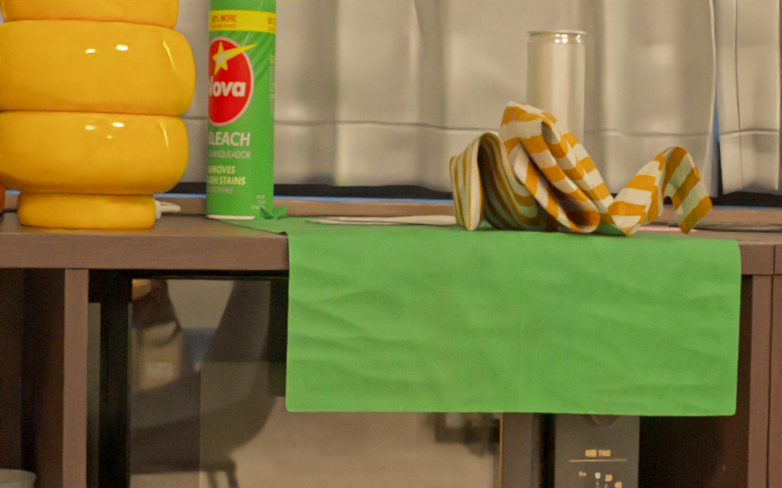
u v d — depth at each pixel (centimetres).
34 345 158.0
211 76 167.9
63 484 133.1
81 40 136.6
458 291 140.7
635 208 151.7
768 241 154.0
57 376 137.4
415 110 195.3
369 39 186.4
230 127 166.6
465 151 154.3
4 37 138.8
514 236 142.7
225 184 167.0
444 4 190.0
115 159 137.9
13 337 172.0
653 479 168.4
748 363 150.2
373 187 205.6
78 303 132.9
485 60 190.9
